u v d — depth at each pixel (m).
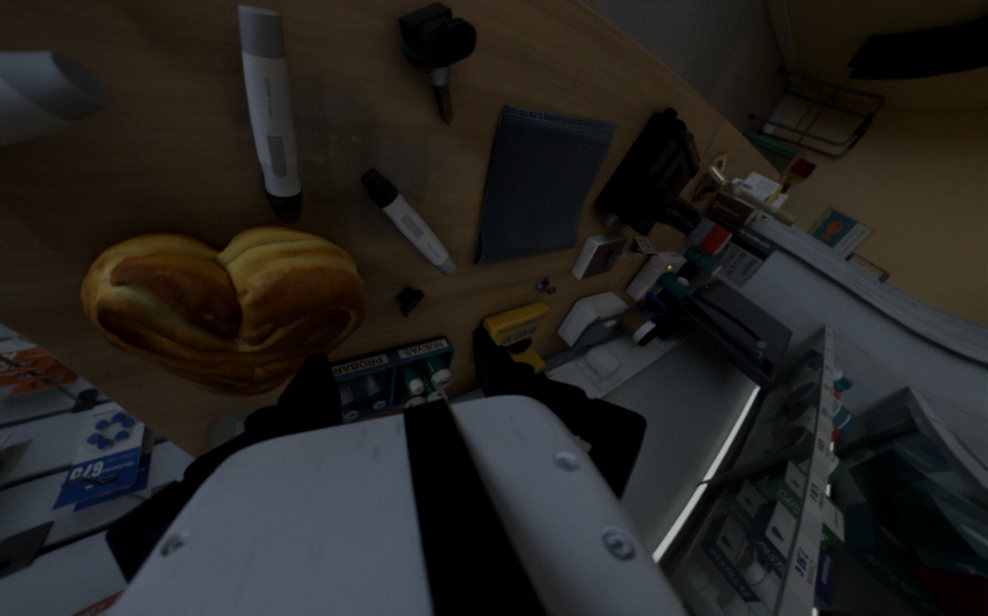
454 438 0.062
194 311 0.120
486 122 0.178
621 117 0.235
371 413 0.329
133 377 0.162
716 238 0.510
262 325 0.143
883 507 0.399
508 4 0.134
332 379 0.133
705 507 0.436
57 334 0.120
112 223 0.109
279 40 0.087
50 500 0.239
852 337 0.631
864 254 1.941
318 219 0.166
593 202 0.305
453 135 0.174
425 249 0.198
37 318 0.111
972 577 0.274
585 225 0.329
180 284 0.113
